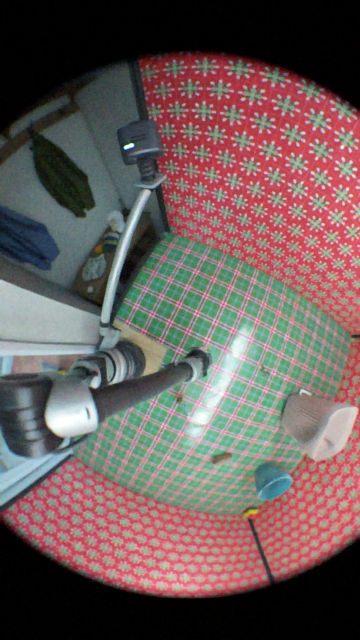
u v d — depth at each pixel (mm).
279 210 322
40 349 319
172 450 553
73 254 991
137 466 536
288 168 184
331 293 483
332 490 192
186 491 508
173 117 135
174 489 511
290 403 524
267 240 466
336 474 246
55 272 891
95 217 990
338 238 264
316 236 319
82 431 86
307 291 587
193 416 577
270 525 262
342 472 225
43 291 364
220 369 602
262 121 95
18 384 53
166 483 519
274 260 544
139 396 147
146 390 158
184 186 385
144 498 483
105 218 1105
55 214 619
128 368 455
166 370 217
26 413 51
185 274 657
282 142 126
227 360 607
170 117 136
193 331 624
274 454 533
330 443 316
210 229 561
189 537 257
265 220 387
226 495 496
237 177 284
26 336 269
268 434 553
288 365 597
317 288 523
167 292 647
